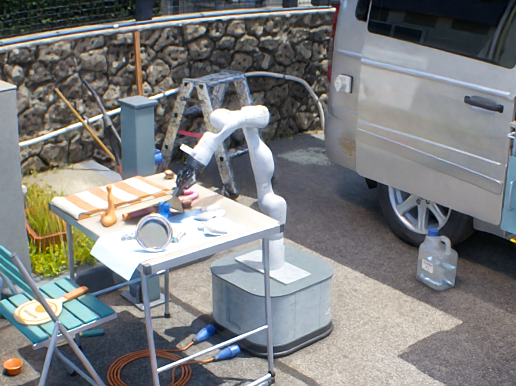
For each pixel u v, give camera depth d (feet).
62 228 12.403
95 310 8.714
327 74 21.787
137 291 11.899
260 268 11.189
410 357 11.213
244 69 19.492
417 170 13.652
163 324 11.554
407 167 13.795
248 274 11.061
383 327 11.957
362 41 14.140
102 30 16.041
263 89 20.131
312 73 21.274
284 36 20.085
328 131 15.622
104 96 16.750
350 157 15.291
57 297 8.921
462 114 12.586
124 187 10.055
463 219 13.824
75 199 9.571
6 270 8.224
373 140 14.131
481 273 13.976
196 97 18.689
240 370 10.588
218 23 18.238
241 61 19.252
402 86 13.298
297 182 17.806
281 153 19.815
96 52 16.101
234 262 11.392
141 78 16.781
